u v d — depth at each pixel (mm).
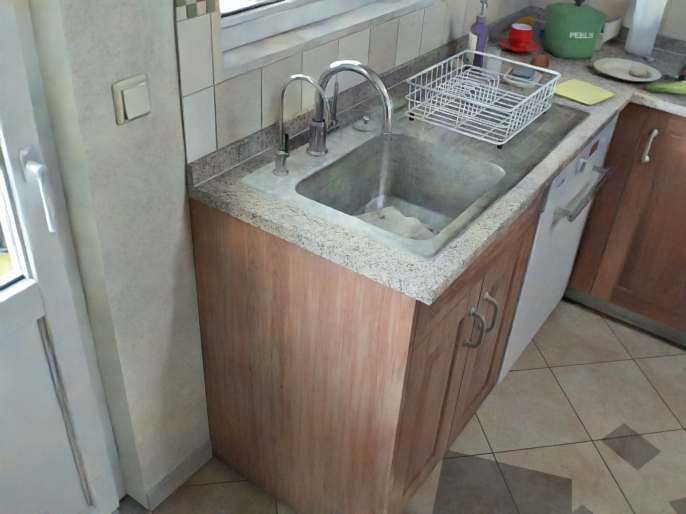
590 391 2281
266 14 1617
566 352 2440
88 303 1466
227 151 1510
